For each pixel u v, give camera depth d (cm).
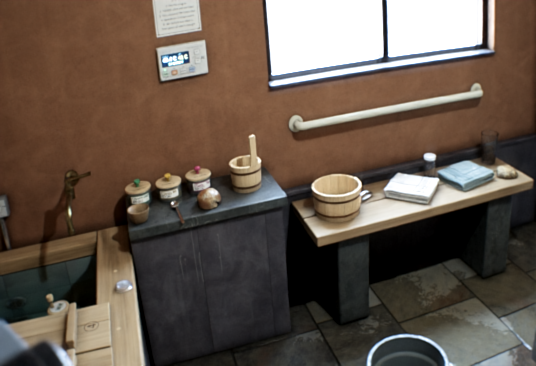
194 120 247.5
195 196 241.2
